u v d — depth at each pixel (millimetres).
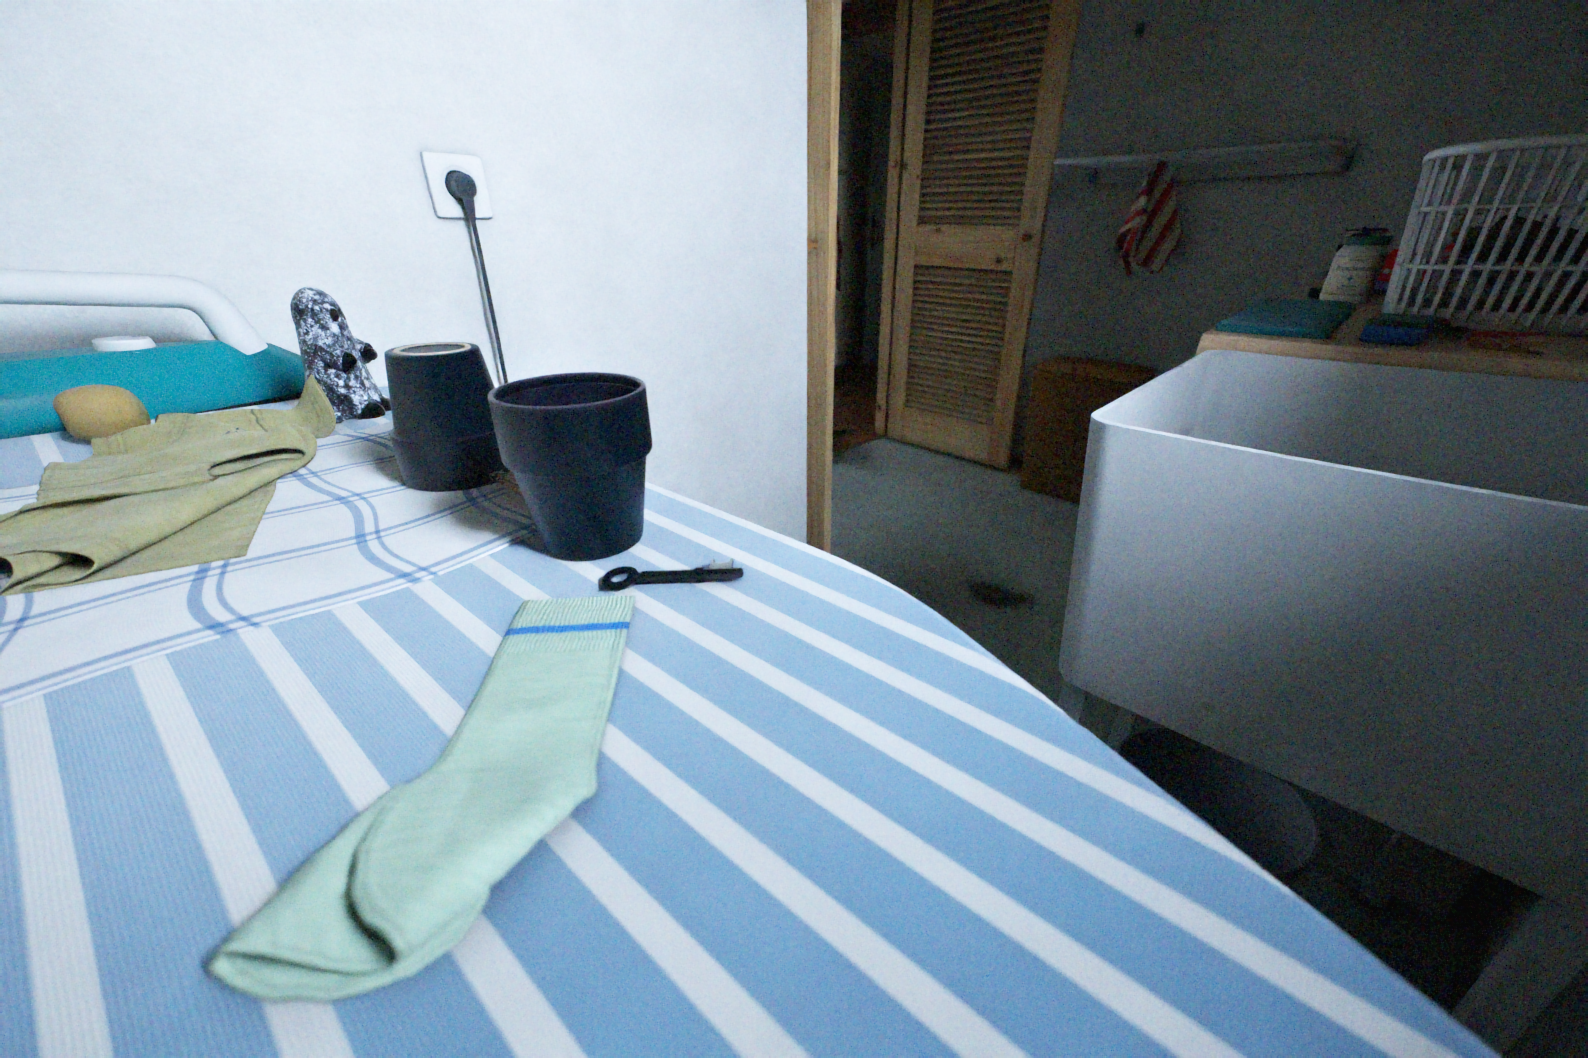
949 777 232
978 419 3004
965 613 1920
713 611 329
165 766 237
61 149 687
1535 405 809
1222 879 197
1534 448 820
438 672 284
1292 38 2045
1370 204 2050
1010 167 2541
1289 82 2079
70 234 707
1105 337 2692
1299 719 626
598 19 1019
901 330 3128
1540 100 1786
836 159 1582
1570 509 454
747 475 1599
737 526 419
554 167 1036
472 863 184
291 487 475
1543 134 1801
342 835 197
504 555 383
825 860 202
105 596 340
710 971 172
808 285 1741
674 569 368
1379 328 923
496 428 341
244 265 807
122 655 295
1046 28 2306
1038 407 2621
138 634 309
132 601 336
